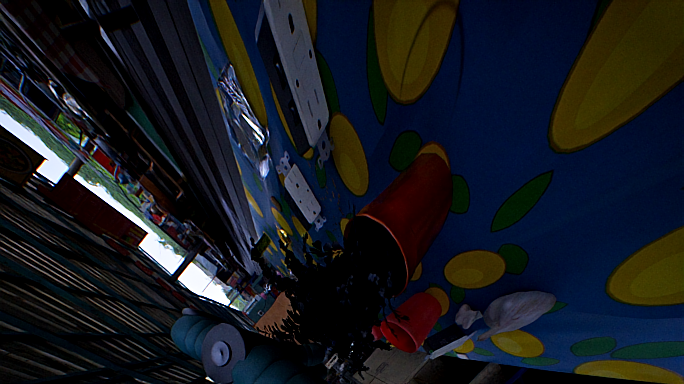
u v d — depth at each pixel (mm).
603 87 148
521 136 171
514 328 248
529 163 176
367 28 195
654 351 231
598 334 241
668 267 182
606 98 149
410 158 222
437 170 203
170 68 1754
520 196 190
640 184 162
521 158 177
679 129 146
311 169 331
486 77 166
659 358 235
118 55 1594
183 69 1632
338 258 232
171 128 2575
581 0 140
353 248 228
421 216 204
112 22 1593
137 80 2363
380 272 213
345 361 4553
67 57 1258
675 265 180
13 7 1138
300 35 220
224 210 3494
